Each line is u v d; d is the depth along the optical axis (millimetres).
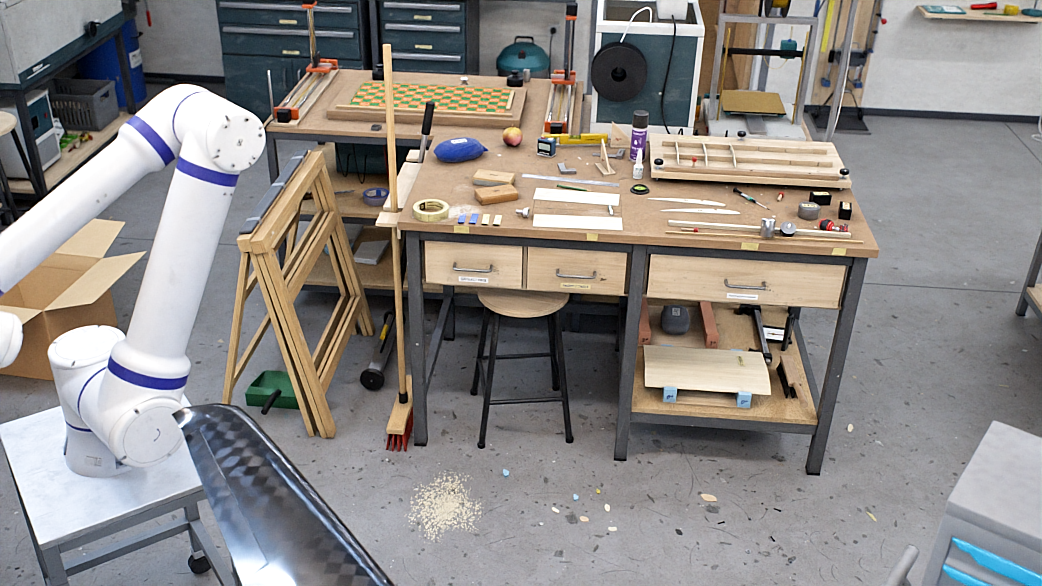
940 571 1620
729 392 3268
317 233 3514
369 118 3710
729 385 3208
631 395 3168
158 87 6371
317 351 3499
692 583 2851
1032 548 1503
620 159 3342
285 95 5639
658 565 2908
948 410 3580
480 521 3050
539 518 3066
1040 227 4870
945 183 5304
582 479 3225
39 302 3973
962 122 6097
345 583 1536
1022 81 5983
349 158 4069
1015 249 4666
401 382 3361
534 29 6094
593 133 3431
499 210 2989
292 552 1601
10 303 3909
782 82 6119
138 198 4961
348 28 5425
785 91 6146
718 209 3016
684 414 3194
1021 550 1516
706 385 3210
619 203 3047
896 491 3203
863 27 5891
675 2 3561
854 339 3973
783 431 3191
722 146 3318
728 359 3326
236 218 4791
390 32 5504
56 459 2235
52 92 5487
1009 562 1537
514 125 3672
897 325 4069
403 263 3571
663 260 2928
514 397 3598
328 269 4053
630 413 3205
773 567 2910
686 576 2873
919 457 3352
